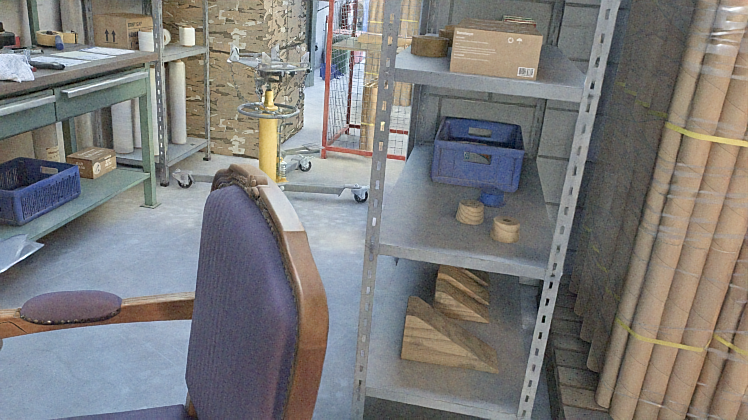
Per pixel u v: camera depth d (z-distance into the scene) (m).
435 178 2.094
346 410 1.875
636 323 1.626
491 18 2.393
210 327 0.947
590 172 2.527
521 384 1.821
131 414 1.179
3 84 2.083
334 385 1.983
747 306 1.566
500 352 1.970
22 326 1.061
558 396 1.852
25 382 1.876
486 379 1.830
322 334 0.684
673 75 1.599
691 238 1.514
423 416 1.878
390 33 1.400
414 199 1.926
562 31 2.361
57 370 1.941
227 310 0.857
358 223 3.279
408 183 2.070
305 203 3.493
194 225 3.080
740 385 1.614
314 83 7.160
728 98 1.397
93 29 3.308
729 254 1.502
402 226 1.710
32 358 1.987
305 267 0.713
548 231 1.764
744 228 1.531
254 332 0.746
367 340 1.696
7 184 2.744
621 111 2.005
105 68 2.631
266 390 0.733
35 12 2.920
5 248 2.276
